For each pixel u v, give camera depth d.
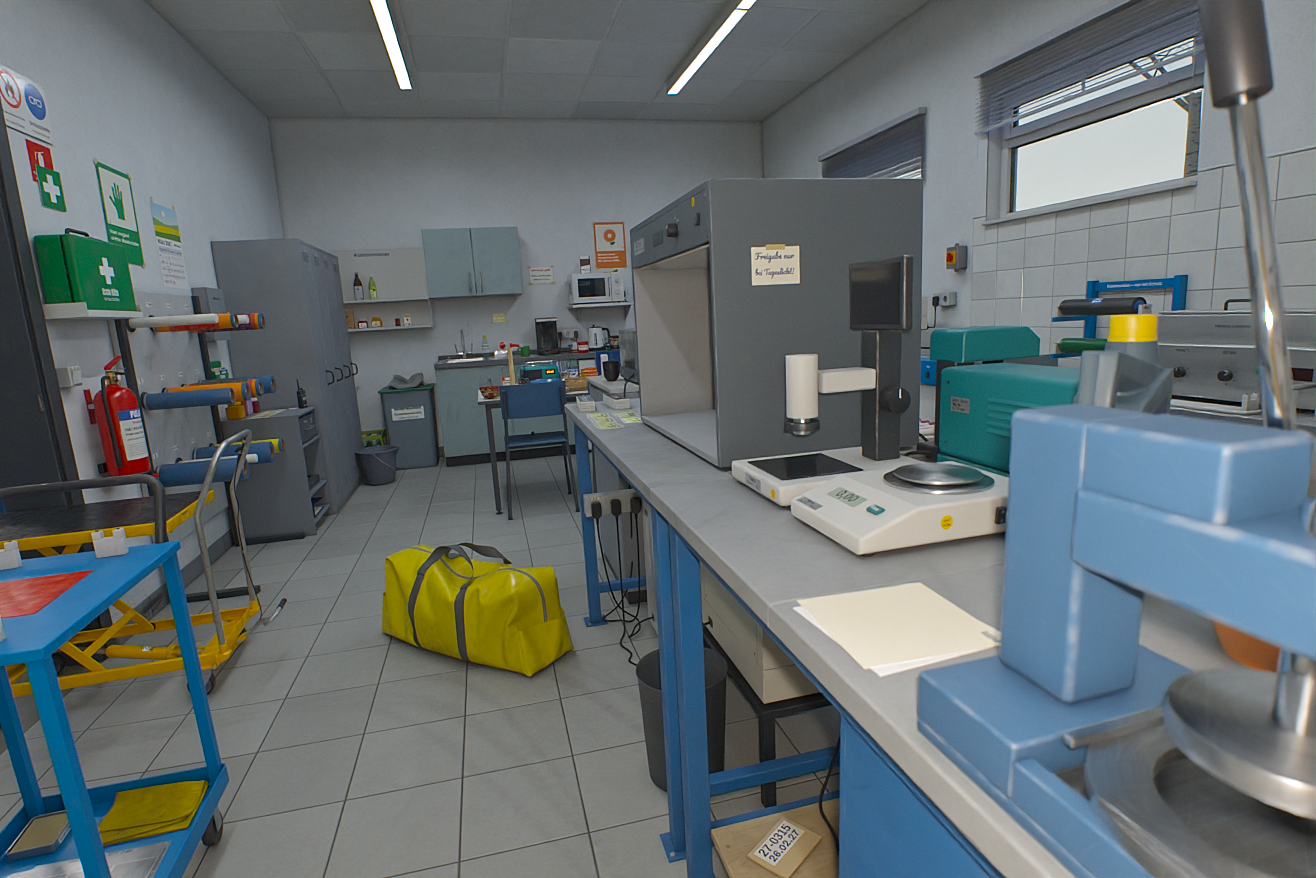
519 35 4.180
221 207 4.246
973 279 3.894
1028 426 0.439
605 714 2.043
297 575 3.367
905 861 0.583
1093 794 0.356
